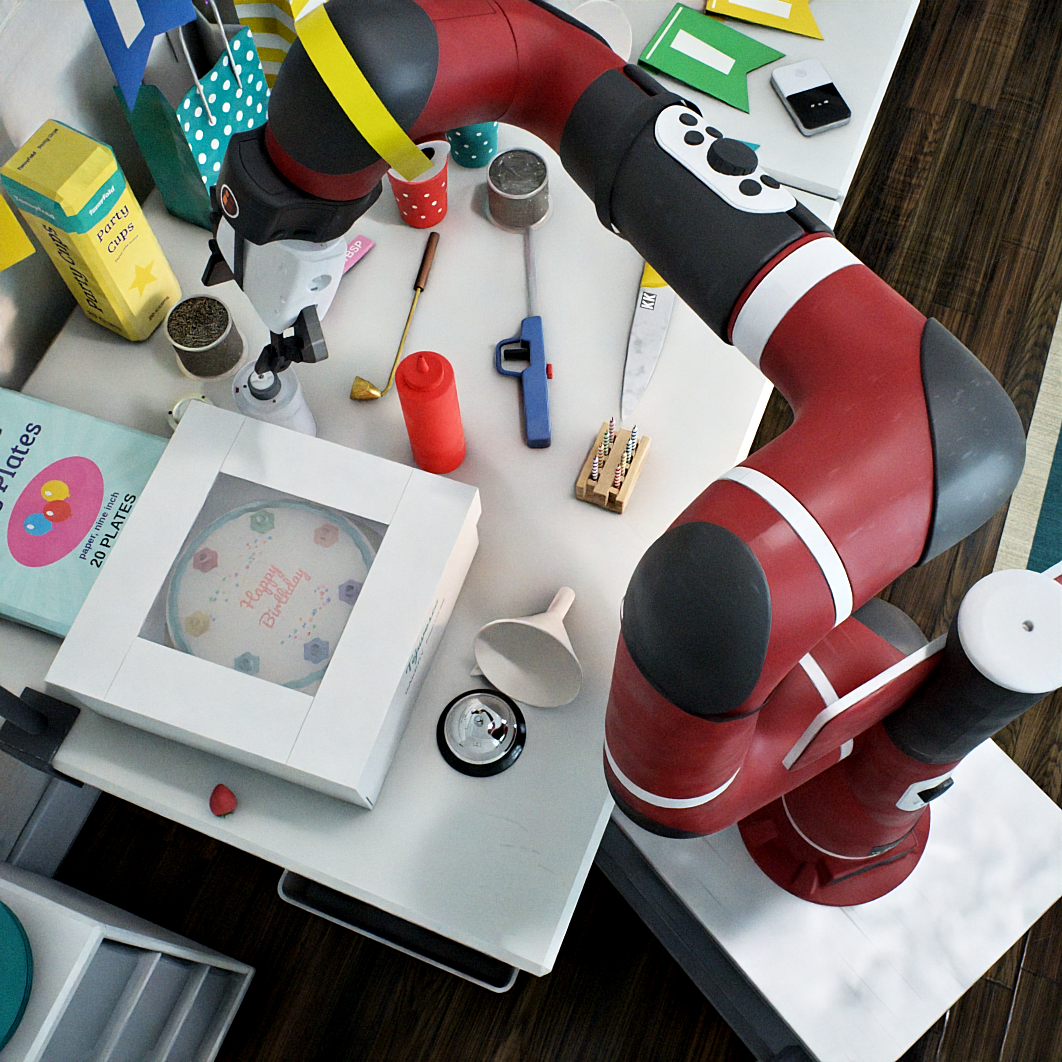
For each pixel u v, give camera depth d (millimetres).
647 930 1795
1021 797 1333
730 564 620
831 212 1409
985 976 1768
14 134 1207
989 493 662
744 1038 1609
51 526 1208
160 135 1291
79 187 1125
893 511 641
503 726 1127
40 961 1158
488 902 1101
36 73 1206
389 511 1117
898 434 649
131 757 1156
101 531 1206
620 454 1249
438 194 1353
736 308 731
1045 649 765
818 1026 1241
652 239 764
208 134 1283
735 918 1283
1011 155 2369
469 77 785
